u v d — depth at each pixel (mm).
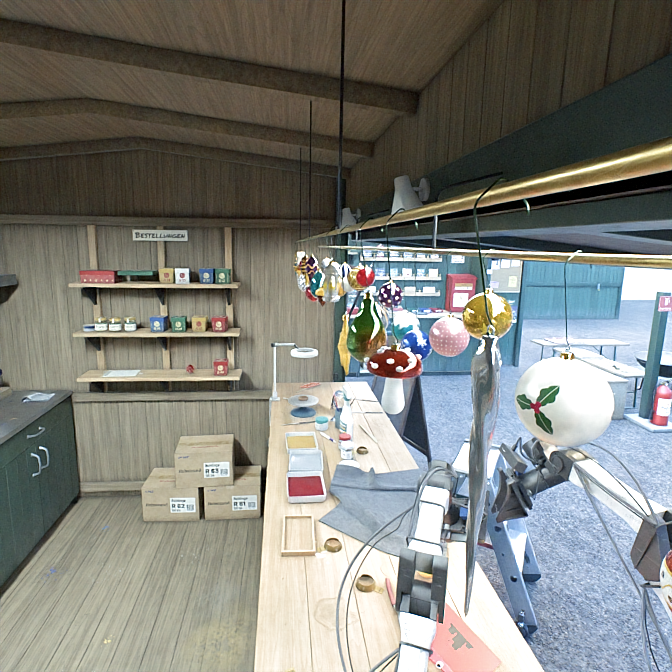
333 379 3221
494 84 899
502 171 728
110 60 1292
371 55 1172
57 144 2583
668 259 286
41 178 2880
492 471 2264
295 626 1148
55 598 2351
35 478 2645
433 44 1070
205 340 3162
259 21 1069
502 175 730
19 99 1880
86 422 3186
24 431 2534
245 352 3205
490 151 772
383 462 2041
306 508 1672
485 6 891
